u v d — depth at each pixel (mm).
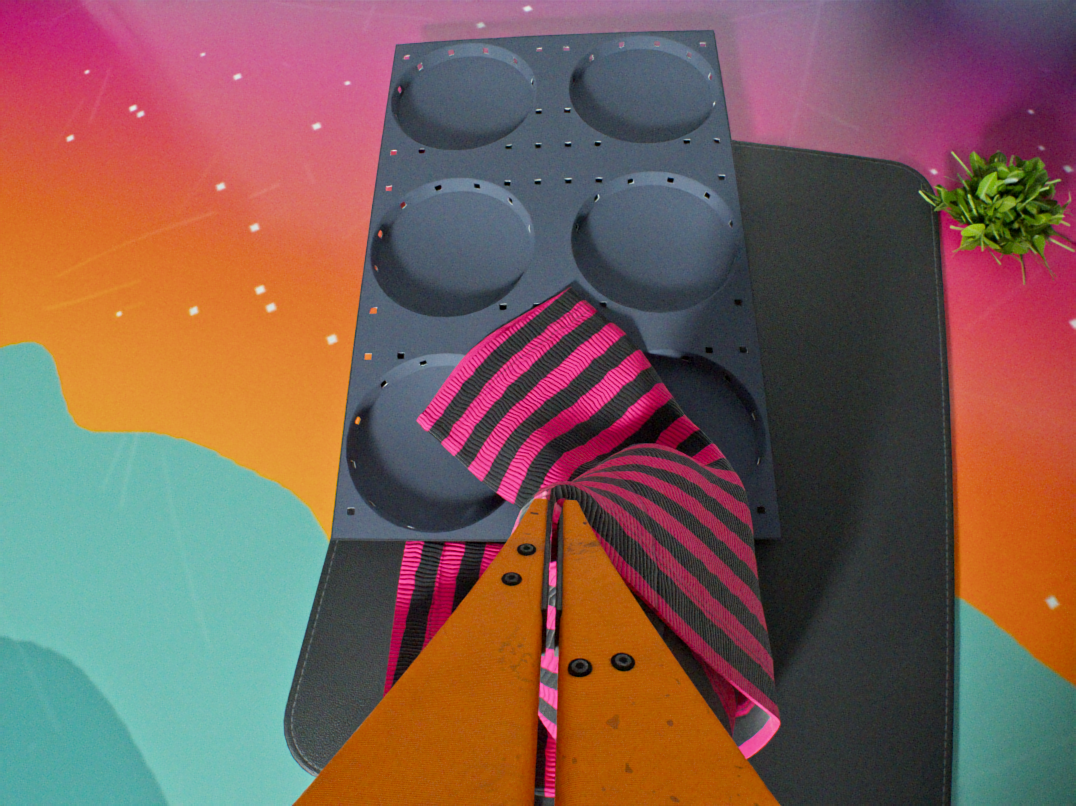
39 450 399
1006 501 348
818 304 394
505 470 351
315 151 470
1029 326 384
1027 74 458
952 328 387
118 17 550
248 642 349
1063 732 304
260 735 331
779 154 437
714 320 383
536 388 372
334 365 406
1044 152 431
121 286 440
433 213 436
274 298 427
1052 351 378
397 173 439
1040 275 396
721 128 435
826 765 305
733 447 365
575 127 443
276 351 412
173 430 397
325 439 388
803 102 458
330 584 353
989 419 365
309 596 356
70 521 380
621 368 370
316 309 421
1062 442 357
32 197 478
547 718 262
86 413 406
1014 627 324
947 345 384
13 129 509
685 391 379
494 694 122
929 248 404
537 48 474
